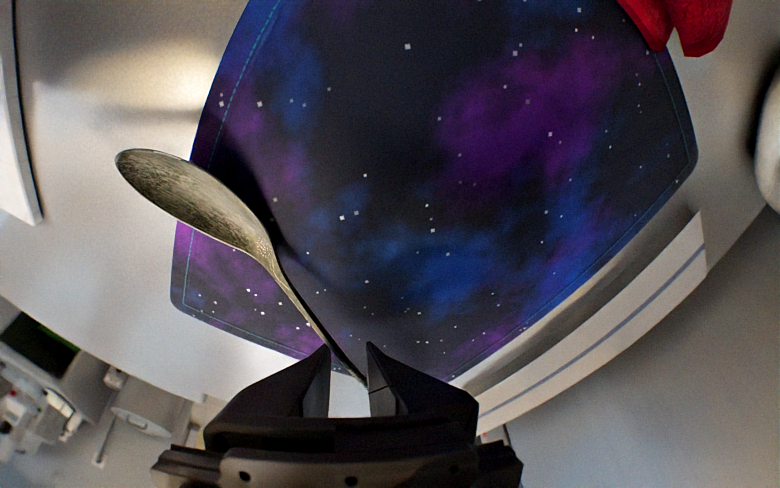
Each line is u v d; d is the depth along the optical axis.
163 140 0.077
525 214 0.106
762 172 0.063
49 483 0.546
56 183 0.076
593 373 0.282
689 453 0.133
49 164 0.069
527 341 0.174
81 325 0.148
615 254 0.123
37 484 0.492
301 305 0.110
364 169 0.092
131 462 0.988
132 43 0.052
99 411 0.996
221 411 0.051
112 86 0.059
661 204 0.102
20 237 0.088
